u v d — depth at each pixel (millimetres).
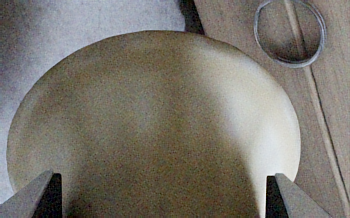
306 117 300
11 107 248
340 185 308
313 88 292
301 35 284
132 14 297
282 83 298
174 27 318
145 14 303
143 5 303
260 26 291
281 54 291
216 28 303
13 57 249
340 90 285
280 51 291
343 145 296
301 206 154
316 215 149
